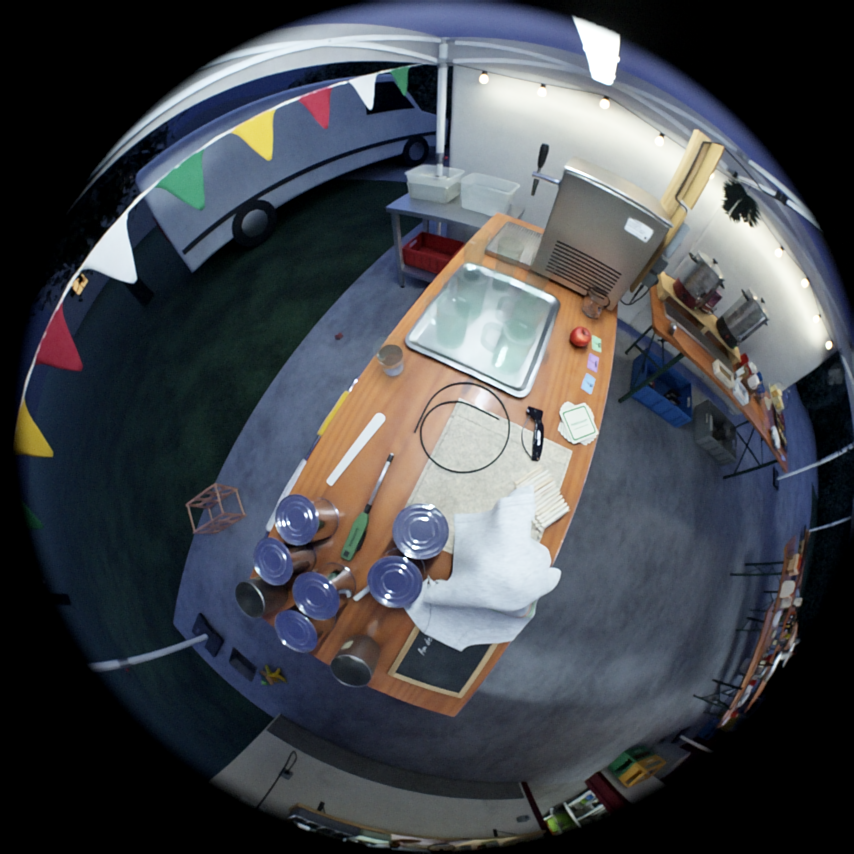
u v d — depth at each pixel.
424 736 0.901
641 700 0.856
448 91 2.064
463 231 1.924
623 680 0.994
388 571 0.424
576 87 0.404
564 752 0.723
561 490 0.591
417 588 0.416
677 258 1.086
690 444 1.634
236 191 1.546
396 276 2.067
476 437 0.627
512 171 1.228
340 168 2.355
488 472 0.601
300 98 0.322
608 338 0.751
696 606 1.143
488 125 0.933
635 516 1.453
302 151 1.732
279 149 1.486
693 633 1.040
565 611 1.260
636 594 1.261
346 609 0.487
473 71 0.516
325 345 1.819
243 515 1.358
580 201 0.494
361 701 1.007
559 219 0.584
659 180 0.703
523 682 1.085
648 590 1.262
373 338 1.840
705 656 0.878
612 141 0.662
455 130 1.042
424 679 0.425
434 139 2.855
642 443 1.629
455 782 0.607
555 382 0.685
